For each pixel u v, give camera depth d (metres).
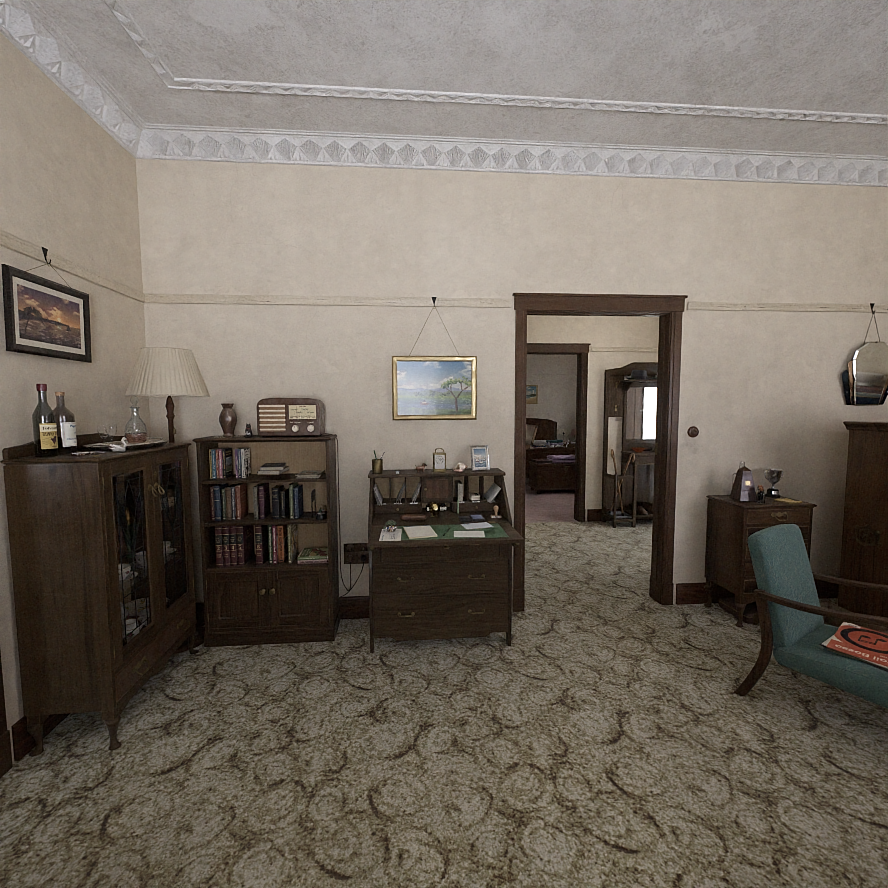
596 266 3.021
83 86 2.210
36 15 1.866
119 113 2.444
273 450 2.909
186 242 2.798
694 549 3.241
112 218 2.509
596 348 5.422
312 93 2.334
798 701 2.179
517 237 2.963
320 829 1.532
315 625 2.751
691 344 3.119
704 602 3.258
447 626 2.649
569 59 2.132
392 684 2.329
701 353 3.130
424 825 1.544
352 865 1.411
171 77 2.220
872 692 1.814
